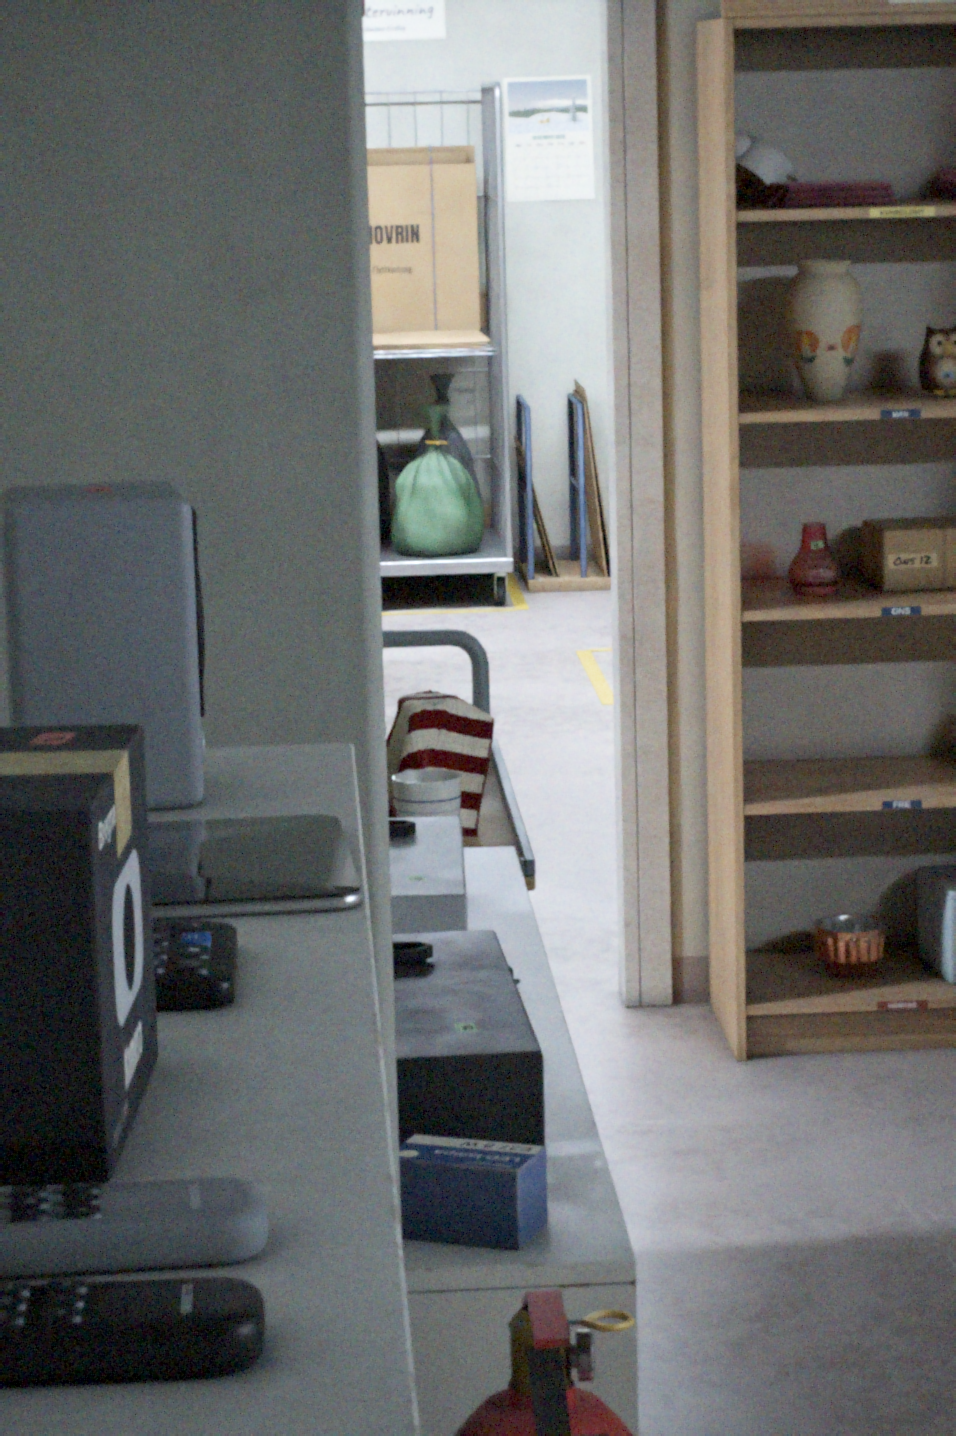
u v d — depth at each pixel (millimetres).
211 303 1963
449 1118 2685
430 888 3342
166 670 1747
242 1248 1078
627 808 6396
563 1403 2202
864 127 6192
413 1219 2585
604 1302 2537
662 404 6264
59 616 1734
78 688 1742
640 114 6167
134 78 1938
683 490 6306
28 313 1959
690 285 6239
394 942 2979
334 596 1998
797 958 6392
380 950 2039
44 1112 1159
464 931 3067
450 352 12027
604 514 11674
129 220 1952
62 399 1969
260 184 1953
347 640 2003
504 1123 2689
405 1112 2681
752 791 6122
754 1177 5452
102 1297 1006
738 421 5887
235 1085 1275
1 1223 1074
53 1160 1162
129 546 1733
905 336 6264
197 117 1944
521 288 12000
